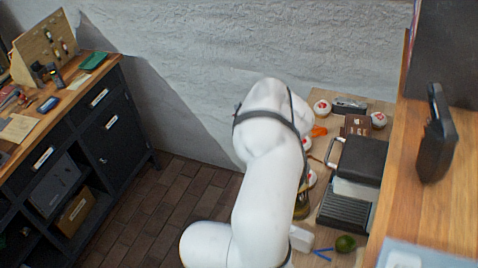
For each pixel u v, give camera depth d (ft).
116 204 7.473
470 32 1.510
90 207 6.494
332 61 4.699
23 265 5.396
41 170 4.879
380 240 1.362
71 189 5.820
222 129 6.981
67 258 5.776
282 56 5.007
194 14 4.937
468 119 1.772
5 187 4.278
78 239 6.059
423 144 1.460
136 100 7.523
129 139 6.808
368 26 3.984
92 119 5.739
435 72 1.752
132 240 6.794
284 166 1.608
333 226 3.280
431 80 1.796
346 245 3.009
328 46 4.500
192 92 6.550
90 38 6.505
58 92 5.335
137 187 7.762
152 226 6.997
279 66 5.222
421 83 1.837
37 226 4.937
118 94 6.232
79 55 6.120
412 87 1.880
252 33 4.830
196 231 1.695
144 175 8.021
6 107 5.269
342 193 2.862
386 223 1.413
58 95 5.273
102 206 6.569
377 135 4.123
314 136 4.202
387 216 1.436
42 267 5.652
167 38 5.643
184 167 8.046
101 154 6.128
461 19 1.488
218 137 7.216
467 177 1.509
